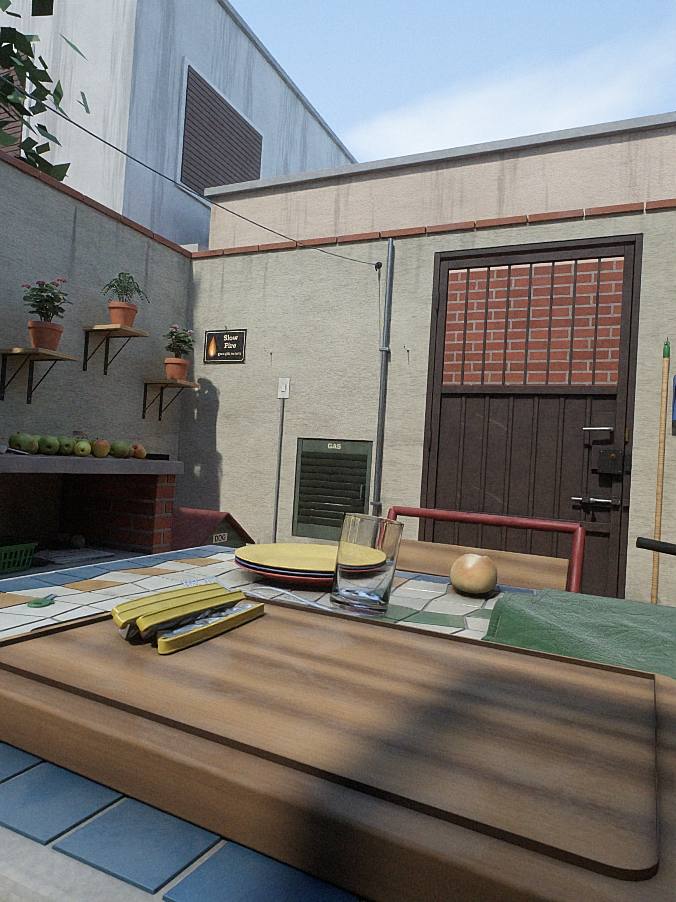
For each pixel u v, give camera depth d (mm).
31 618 564
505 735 311
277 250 3478
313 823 236
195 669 378
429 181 4580
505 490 2903
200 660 395
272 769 263
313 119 7945
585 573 2745
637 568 2637
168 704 323
